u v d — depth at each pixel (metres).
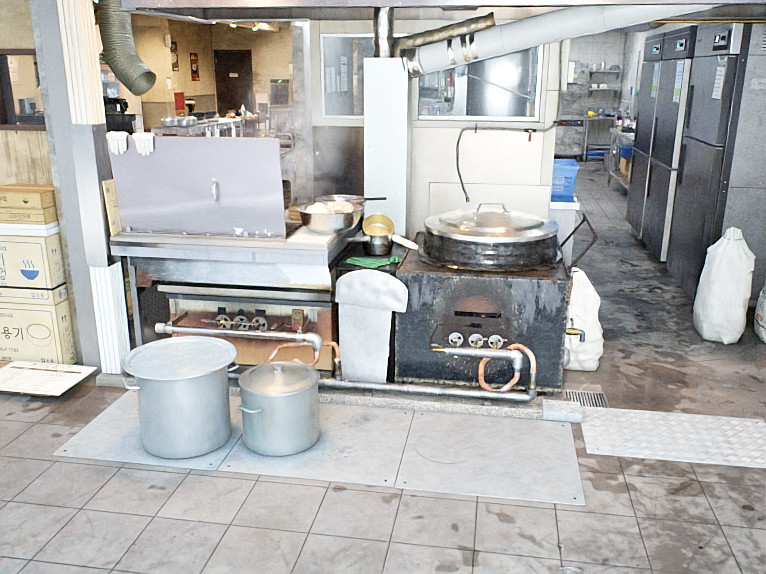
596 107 13.801
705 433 3.287
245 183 3.423
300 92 7.772
